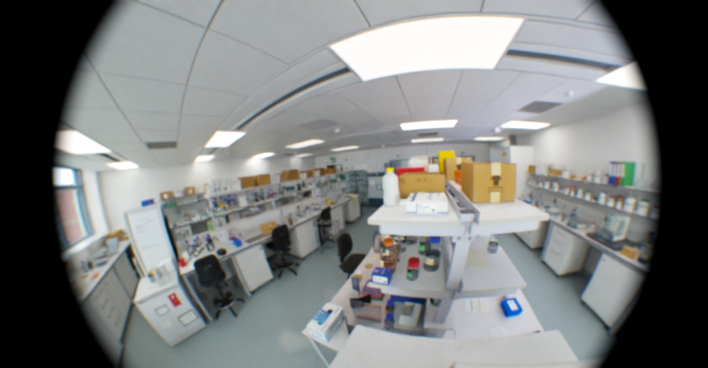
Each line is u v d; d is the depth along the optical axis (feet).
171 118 2.423
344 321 2.596
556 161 4.708
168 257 3.067
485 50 1.745
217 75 1.970
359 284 3.615
